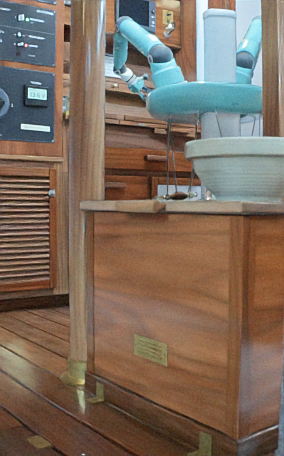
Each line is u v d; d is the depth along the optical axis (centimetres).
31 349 176.7
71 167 143.3
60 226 248.1
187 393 106.8
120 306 125.2
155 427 114.5
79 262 142.6
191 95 214.8
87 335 137.0
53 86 243.4
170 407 111.2
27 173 235.8
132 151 267.0
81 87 141.1
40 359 165.4
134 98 344.5
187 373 106.8
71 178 143.4
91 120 141.5
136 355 120.5
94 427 114.2
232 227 96.4
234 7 304.6
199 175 121.6
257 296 97.4
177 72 240.2
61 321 220.6
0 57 228.4
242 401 96.0
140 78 288.5
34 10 236.5
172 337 110.4
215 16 222.1
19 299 243.0
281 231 100.6
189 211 103.5
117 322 126.3
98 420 118.1
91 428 114.3
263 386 99.3
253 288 96.5
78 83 141.3
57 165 246.3
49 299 251.6
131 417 121.1
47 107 242.1
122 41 270.5
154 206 107.4
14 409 123.4
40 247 241.5
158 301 113.9
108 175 259.8
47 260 243.1
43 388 138.9
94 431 113.2
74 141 142.3
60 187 247.5
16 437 107.9
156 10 320.8
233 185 114.9
